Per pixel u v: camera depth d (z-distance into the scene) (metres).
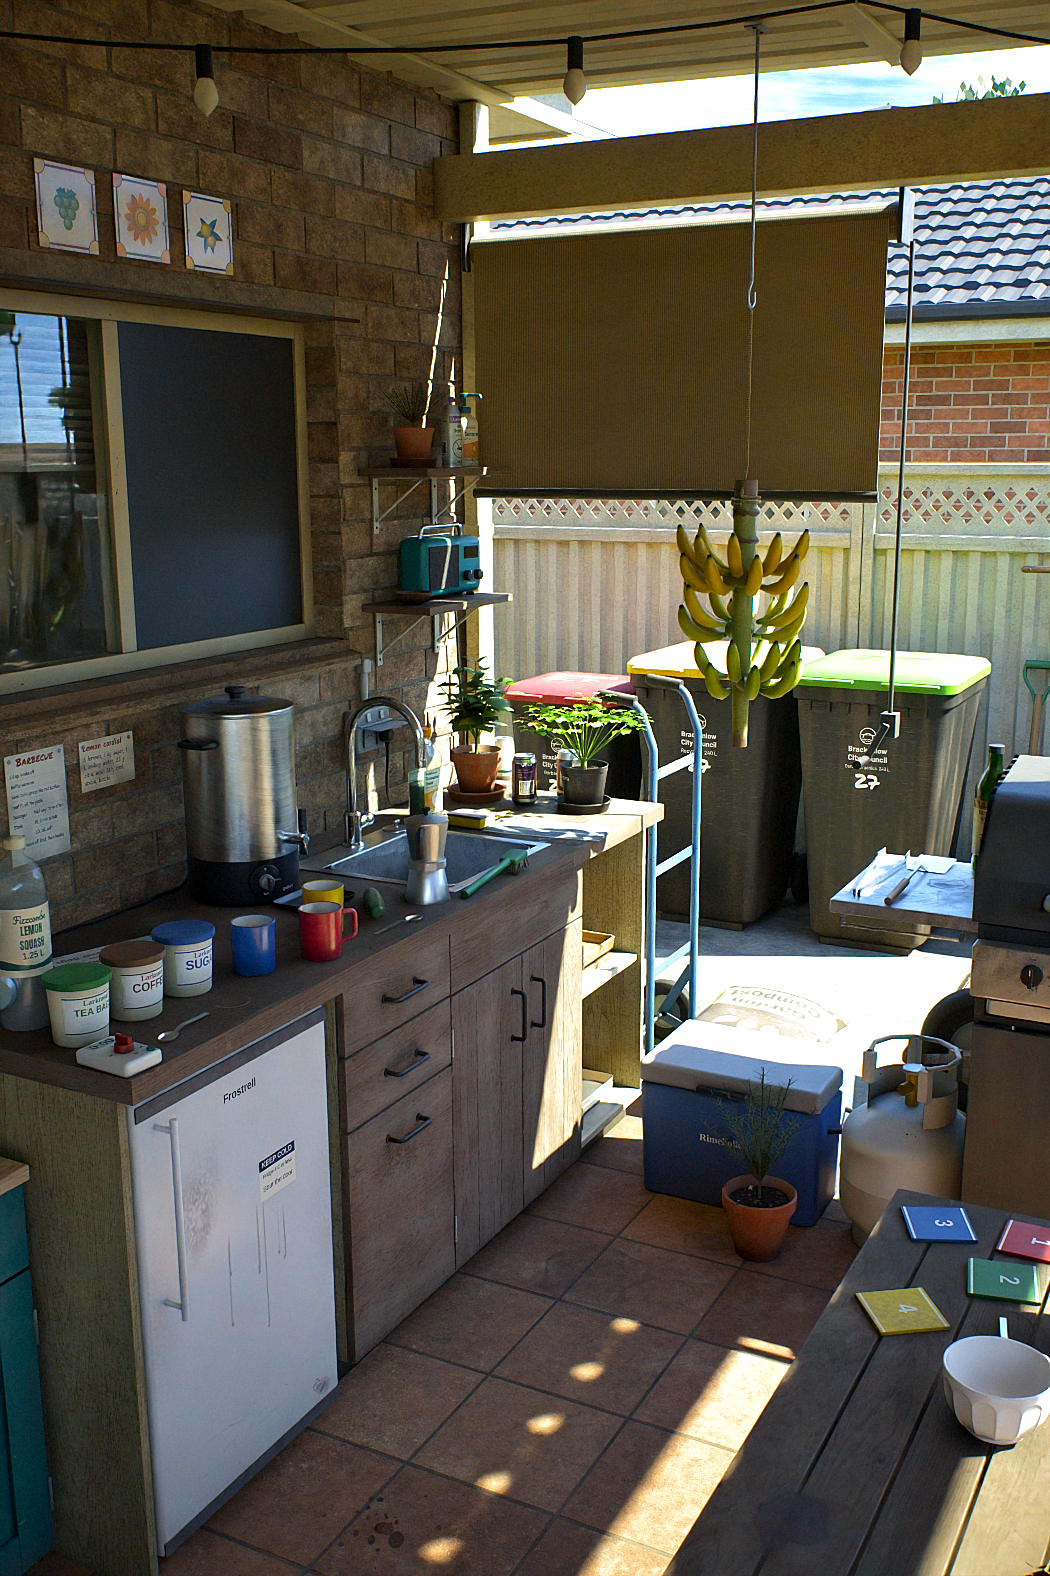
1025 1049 3.072
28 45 2.657
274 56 3.247
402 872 3.619
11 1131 2.361
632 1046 4.109
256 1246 2.591
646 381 3.775
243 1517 2.610
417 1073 3.009
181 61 2.999
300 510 3.638
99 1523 2.453
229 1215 2.515
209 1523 2.595
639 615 6.557
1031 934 3.020
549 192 3.701
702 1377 3.002
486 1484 2.692
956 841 5.733
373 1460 2.758
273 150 3.275
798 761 5.930
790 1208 3.386
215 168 3.120
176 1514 2.467
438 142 3.846
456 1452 2.779
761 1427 1.676
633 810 3.870
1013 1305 1.913
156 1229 2.352
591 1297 3.288
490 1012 3.260
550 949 3.493
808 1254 3.460
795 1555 1.480
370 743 3.754
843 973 5.321
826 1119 3.553
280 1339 2.684
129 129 2.898
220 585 3.413
